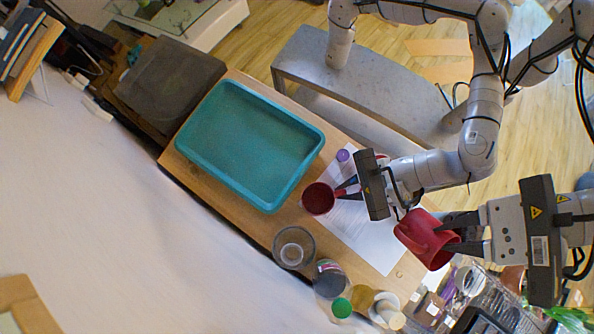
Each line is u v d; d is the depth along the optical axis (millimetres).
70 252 128
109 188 277
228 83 606
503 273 486
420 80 786
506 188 1370
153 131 767
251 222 608
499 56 292
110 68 853
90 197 215
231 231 604
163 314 163
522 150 1386
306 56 792
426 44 1424
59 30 178
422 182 377
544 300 120
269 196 607
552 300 114
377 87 784
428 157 358
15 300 52
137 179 409
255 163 612
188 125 596
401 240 335
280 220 608
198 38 1149
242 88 597
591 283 1307
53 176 174
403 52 1427
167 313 168
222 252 411
